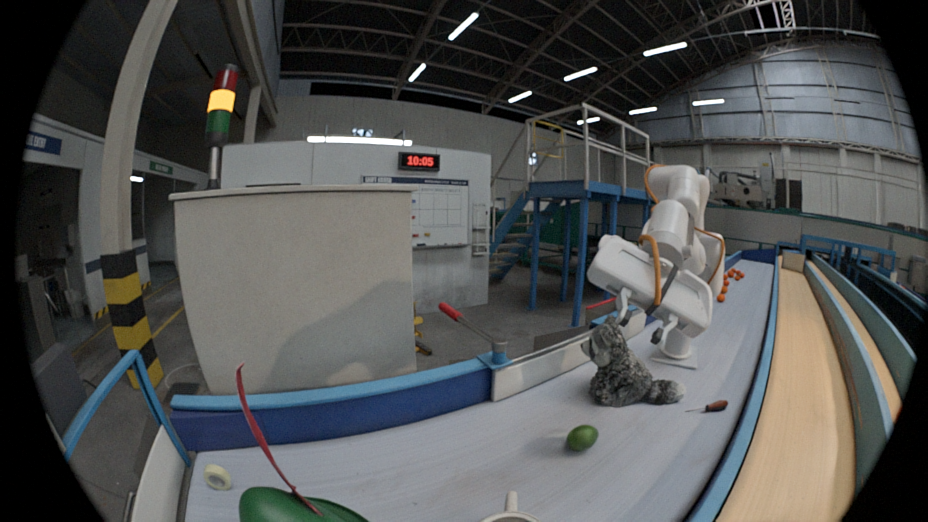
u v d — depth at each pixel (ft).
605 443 1.568
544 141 55.021
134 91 3.087
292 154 9.265
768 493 0.413
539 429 1.810
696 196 1.667
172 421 0.871
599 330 2.135
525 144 13.184
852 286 1.689
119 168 3.278
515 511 0.905
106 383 0.400
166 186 16.964
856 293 1.470
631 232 14.789
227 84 1.334
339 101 35.410
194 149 25.252
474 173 13.337
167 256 17.779
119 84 2.357
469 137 46.657
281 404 1.378
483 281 14.314
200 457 0.931
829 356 1.029
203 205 1.282
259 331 1.558
